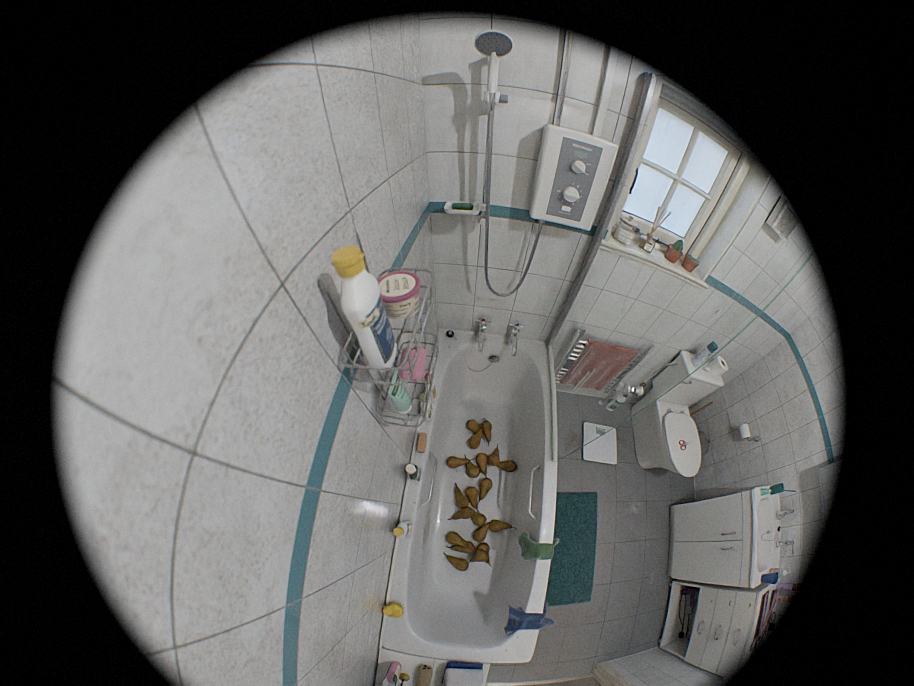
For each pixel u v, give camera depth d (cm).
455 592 114.8
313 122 14.3
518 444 149.9
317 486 35.4
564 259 86.3
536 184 55.1
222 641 11.2
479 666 65.7
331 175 22.6
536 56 18.7
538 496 106.3
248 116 7.2
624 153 38.9
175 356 11.4
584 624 109.0
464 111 40.4
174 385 11.6
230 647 11.8
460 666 65.6
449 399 154.1
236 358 18.0
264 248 17.7
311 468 33.5
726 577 62.0
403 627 76.9
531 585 85.1
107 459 5.7
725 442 117.7
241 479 19.6
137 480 8.0
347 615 45.1
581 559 129.7
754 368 91.7
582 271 85.4
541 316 119.7
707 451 130.5
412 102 32.6
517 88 30.5
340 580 43.0
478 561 115.5
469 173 61.2
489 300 116.5
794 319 46.8
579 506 145.5
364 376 50.2
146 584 6.2
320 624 32.4
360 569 55.1
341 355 36.8
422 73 28.3
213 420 16.0
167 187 5.3
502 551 125.4
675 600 99.5
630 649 92.3
